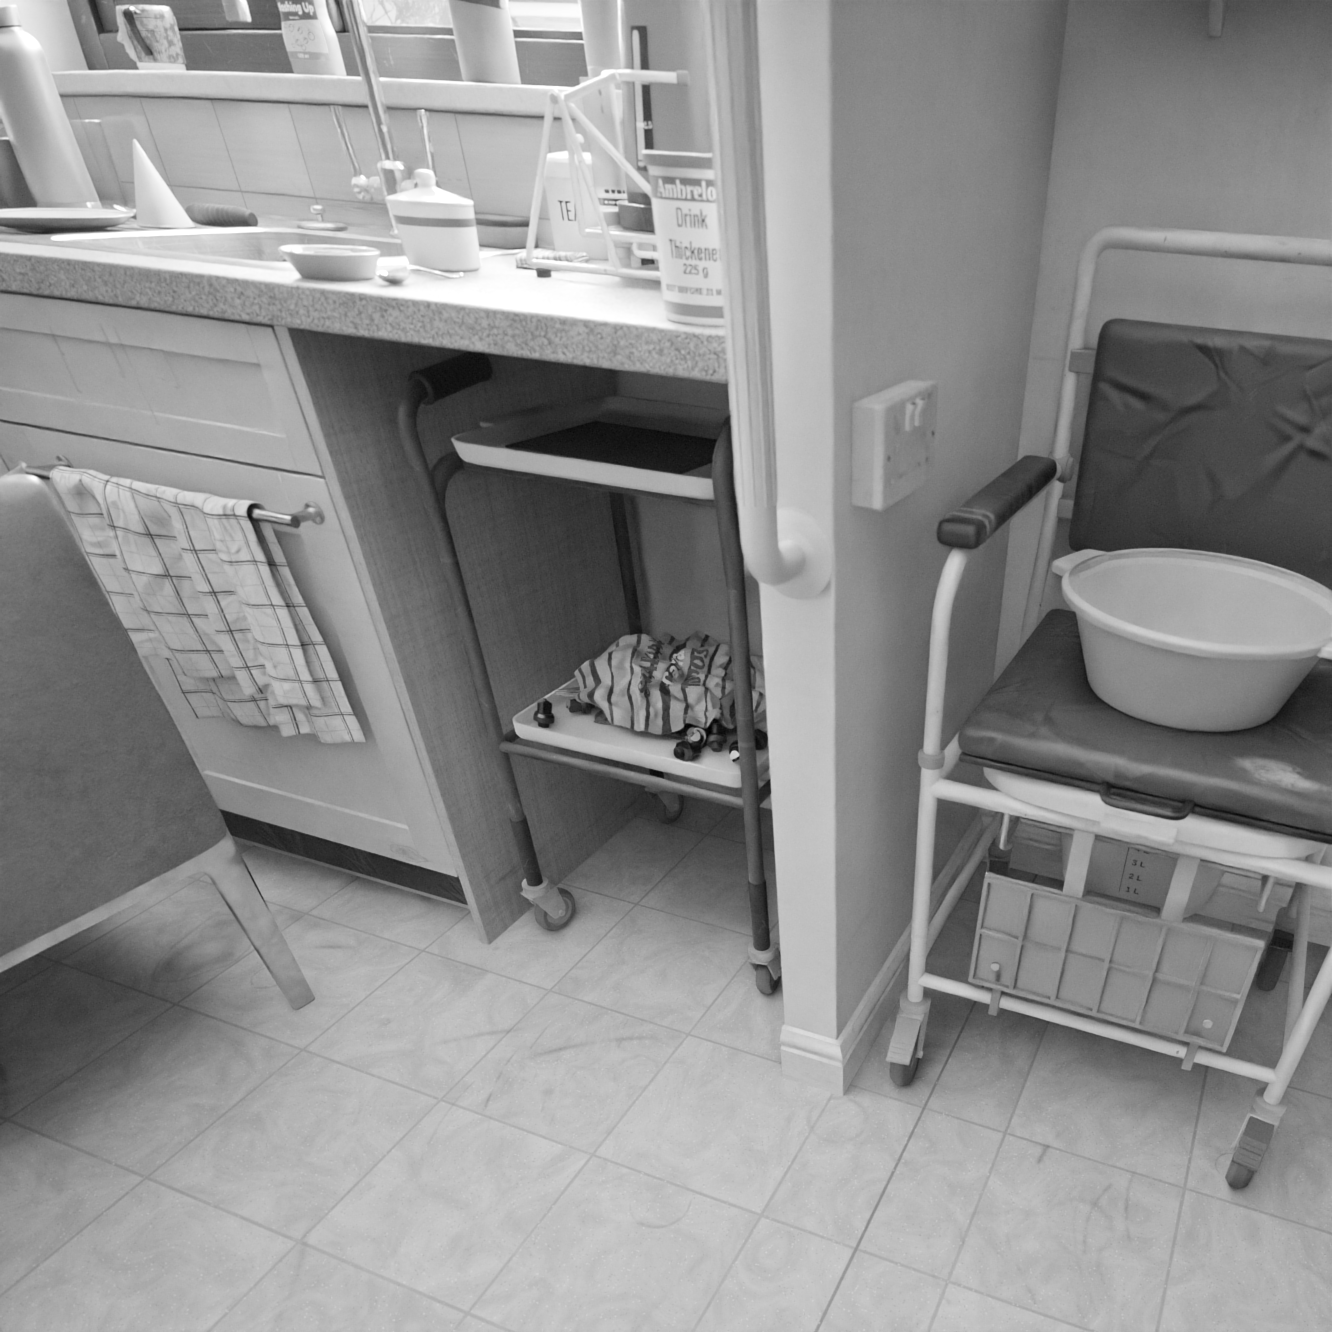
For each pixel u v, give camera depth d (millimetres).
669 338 832
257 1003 1413
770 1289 1102
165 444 1123
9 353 1129
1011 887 1132
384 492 1129
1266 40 1002
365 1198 1166
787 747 1007
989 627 1453
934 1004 1484
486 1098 1297
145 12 1427
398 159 1300
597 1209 1172
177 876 1182
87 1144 1205
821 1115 1304
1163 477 1192
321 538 1130
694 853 1765
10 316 1085
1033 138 1047
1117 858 1162
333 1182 1181
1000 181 989
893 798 1228
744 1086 1337
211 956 1487
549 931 1573
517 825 1412
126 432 1133
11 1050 1319
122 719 1057
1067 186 1134
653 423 1277
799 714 976
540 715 1327
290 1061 1329
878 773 1143
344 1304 1059
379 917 1580
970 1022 1458
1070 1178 1244
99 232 1189
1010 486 1028
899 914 1413
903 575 1038
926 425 896
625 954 1539
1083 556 1101
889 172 755
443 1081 1316
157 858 1140
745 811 1240
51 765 1009
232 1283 1071
